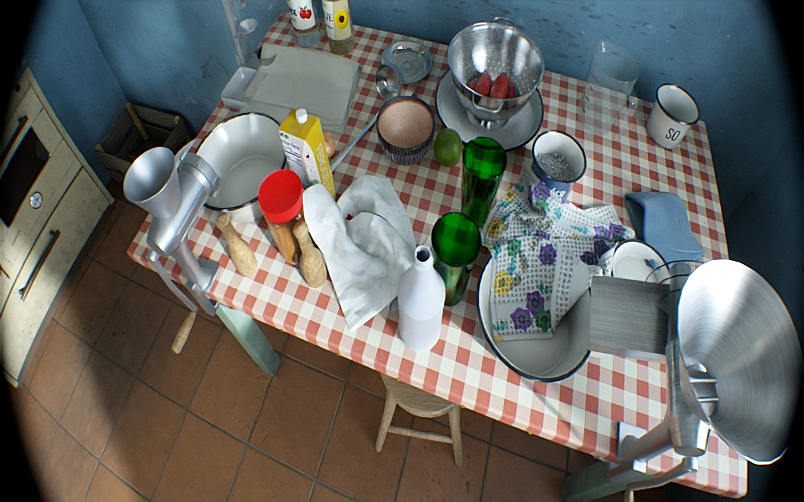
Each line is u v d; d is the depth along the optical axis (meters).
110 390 1.439
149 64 1.699
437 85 0.978
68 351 1.511
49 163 1.419
